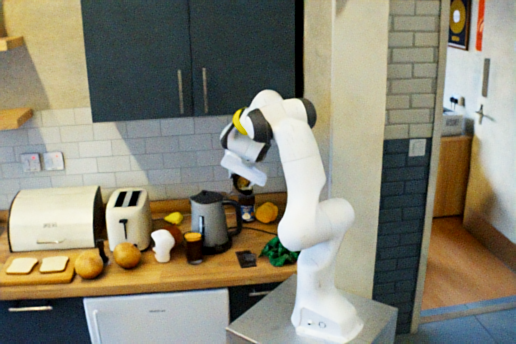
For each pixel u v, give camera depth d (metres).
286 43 1.933
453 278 3.429
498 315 2.990
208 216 1.990
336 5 1.478
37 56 2.116
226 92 1.963
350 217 1.467
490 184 3.700
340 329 1.451
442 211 4.310
